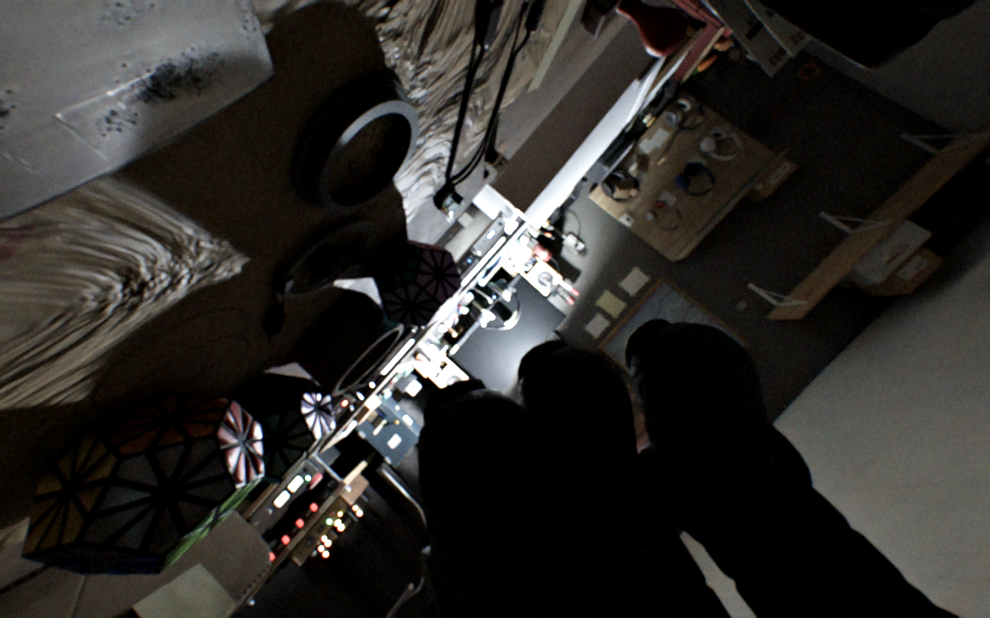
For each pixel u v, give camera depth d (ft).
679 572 0.170
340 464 8.255
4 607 0.929
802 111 8.621
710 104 8.716
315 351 1.148
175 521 0.716
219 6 0.411
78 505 0.689
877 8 0.945
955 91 7.979
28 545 0.700
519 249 6.622
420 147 0.906
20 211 0.410
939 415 6.090
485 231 6.500
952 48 7.578
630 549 0.173
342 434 6.676
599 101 2.794
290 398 1.065
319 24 0.512
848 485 6.223
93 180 0.432
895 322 7.778
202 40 0.417
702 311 8.108
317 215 0.772
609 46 2.762
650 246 8.461
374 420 6.411
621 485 0.168
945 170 7.793
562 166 2.867
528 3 0.878
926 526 5.323
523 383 0.179
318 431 1.089
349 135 0.616
